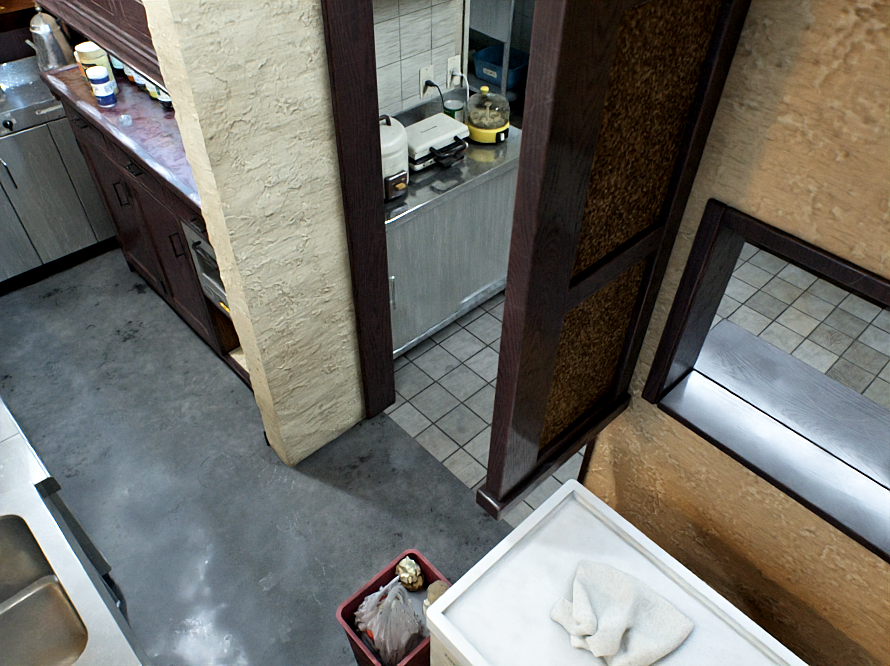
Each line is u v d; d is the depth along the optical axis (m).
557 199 0.814
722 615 1.241
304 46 1.603
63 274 3.236
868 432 1.335
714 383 1.419
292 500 2.387
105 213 3.213
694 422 1.343
